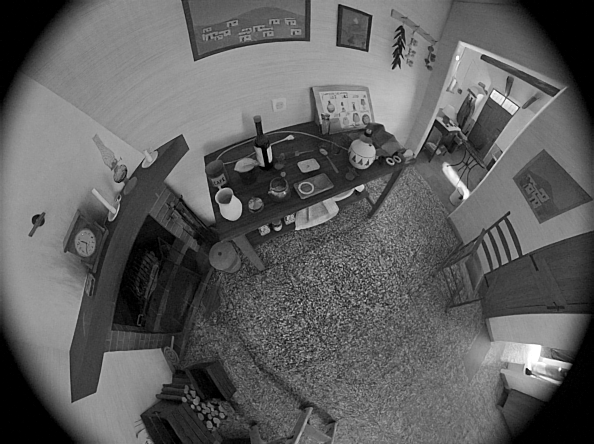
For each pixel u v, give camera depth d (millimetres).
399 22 374
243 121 932
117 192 569
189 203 1251
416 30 395
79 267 283
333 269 1474
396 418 494
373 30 490
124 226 543
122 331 490
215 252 1289
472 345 717
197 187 1173
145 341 708
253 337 1184
